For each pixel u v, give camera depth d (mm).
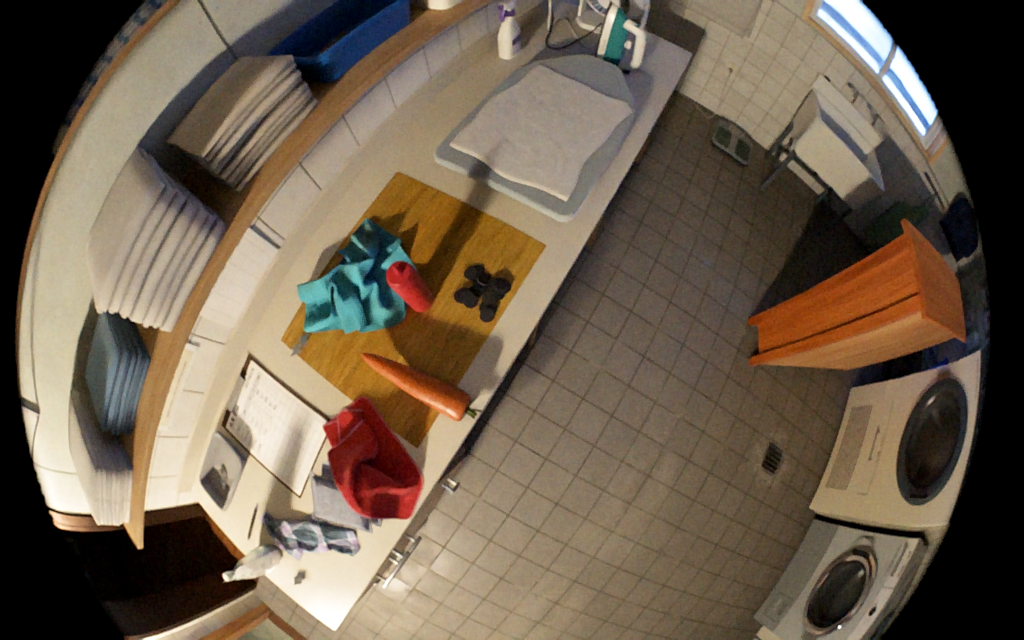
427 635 1351
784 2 705
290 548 667
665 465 1509
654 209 1764
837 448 1375
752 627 1222
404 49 423
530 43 980
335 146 744
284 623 1333
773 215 1754
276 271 779
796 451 1468
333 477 641
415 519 913
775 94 1406
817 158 1221
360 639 1334
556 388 1600
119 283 221
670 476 1496
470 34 855
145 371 326
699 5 1076
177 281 319
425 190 854
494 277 802
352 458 670
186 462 668
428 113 913
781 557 1331
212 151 290
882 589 371
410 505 706
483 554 1454
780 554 1336
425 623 1369
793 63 1081
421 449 734
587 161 774
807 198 1785
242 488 715
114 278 207
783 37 964
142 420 319
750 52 1261
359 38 379
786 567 1306
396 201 851
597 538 1452
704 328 1630
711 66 1579
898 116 596
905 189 952
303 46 411
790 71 1154
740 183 1800
